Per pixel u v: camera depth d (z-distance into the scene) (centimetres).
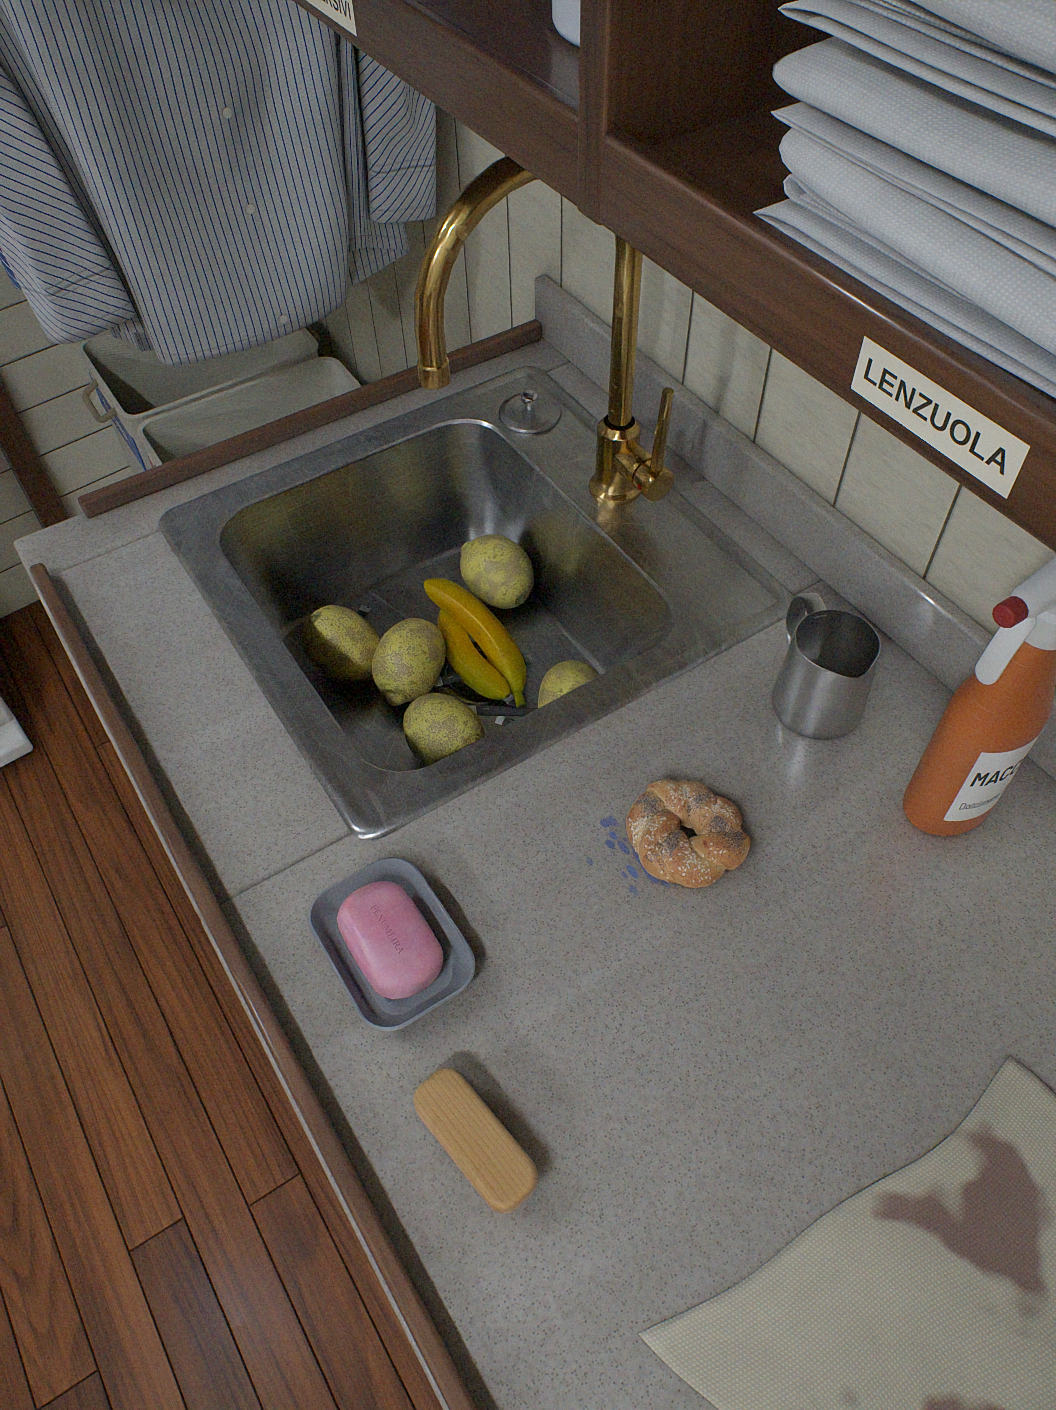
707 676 91.0
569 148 47.5
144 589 99.0
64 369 205.0
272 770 86.1
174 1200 152.1
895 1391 59.2
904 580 88.0
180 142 102.6
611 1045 71.6
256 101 104.5
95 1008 170.0
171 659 93.6
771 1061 70.7
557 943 76.2
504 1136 64.9
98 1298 144.6
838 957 75.1
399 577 122.9
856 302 37.1
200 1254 148.4
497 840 81.6
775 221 42.1
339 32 61.8
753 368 94.9
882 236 37.2
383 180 115.6
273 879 80.0
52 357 202.3
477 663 109.8
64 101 93.7
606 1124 68.4
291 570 114.1
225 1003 170.0
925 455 37.6
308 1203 151.4
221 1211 151.0
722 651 92.6
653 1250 63.9
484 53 50.3
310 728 88.3
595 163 46.2
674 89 45.3
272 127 107.0
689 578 97.9
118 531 104.0
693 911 77.5
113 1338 141.7
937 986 73.6
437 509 120.2
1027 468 34.0
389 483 113.9
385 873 78.5
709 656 92.1
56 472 214.6
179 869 78.4
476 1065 71.0
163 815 81.1
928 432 36.8
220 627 95.8
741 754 85.9
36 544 103.1
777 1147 67.3
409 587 121.9
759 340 92.5
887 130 35.0
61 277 103.8
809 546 96.8
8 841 189.5
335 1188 66.6
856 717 85.6
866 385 38.4
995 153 32.6
